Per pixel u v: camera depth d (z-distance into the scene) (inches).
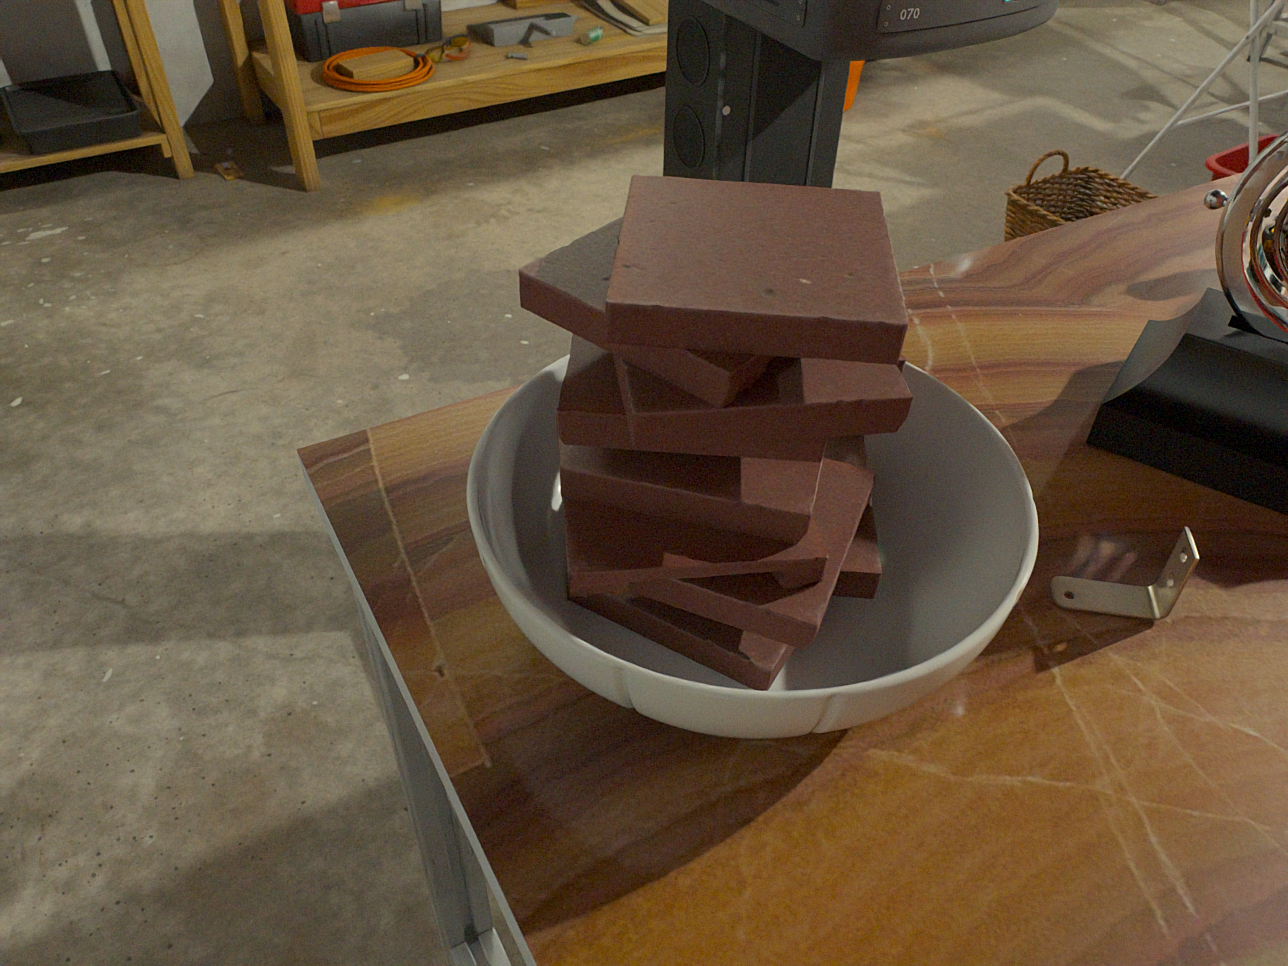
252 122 112.80
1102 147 113.66
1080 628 19.66
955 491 20.39
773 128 42.60
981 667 18.89
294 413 73.98
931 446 21.05
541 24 110.46
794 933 15.05
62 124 94.30
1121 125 118.62
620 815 16.44
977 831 16.36
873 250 15.51
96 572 61.70
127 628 58.46
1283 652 19.32
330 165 105.84
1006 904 15.45
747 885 15.59
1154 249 31.39
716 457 17.09
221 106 113.49
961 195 103.65
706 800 16.68
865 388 15.16
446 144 110.47
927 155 110.99
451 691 18.22
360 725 53.81
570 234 95.55
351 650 57.59
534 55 109.36
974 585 18.72
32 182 101.38
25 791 50.46
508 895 15.39
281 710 54.42
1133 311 28.59
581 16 119.81
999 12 34.49
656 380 15.11
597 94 122.47
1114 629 19.66
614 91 123.33
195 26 107.62
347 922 45.85
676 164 45.12
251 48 109.13
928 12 33.07
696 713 15.12
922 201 102.42
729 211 16.31
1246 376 21.96
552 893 15.43
